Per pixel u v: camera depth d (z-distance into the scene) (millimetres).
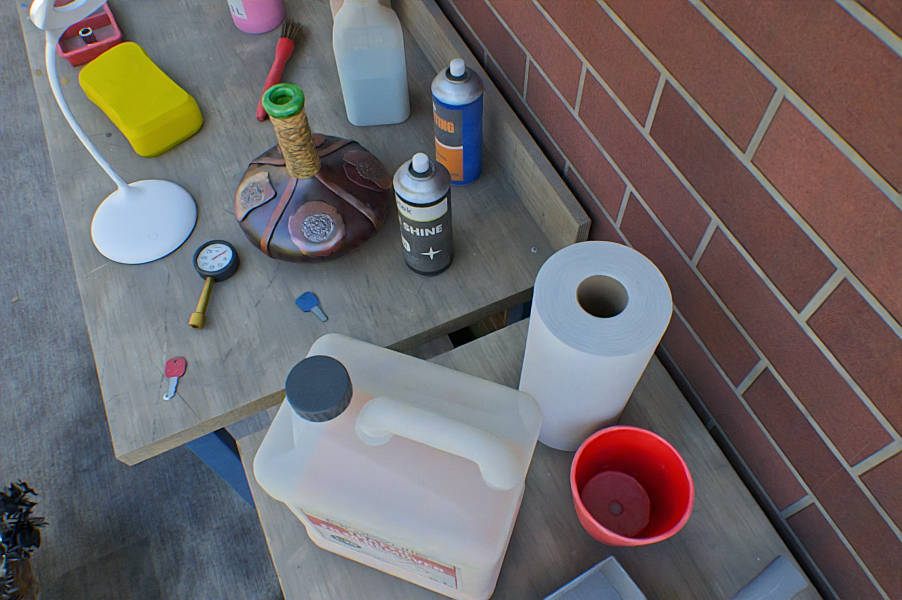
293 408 466
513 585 667
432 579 622
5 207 2077
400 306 874
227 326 865
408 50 1116
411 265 887
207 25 1159
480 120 884
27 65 2395
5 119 2265
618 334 543
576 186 843
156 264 915
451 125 869
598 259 579
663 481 665
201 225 946
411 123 1034
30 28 1166
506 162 950
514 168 930
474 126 880
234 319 870
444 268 892
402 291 885
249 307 878
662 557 677
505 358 789
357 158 890
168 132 991
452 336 1819
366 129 1030
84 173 999
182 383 827
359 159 890
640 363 565
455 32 985
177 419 804
